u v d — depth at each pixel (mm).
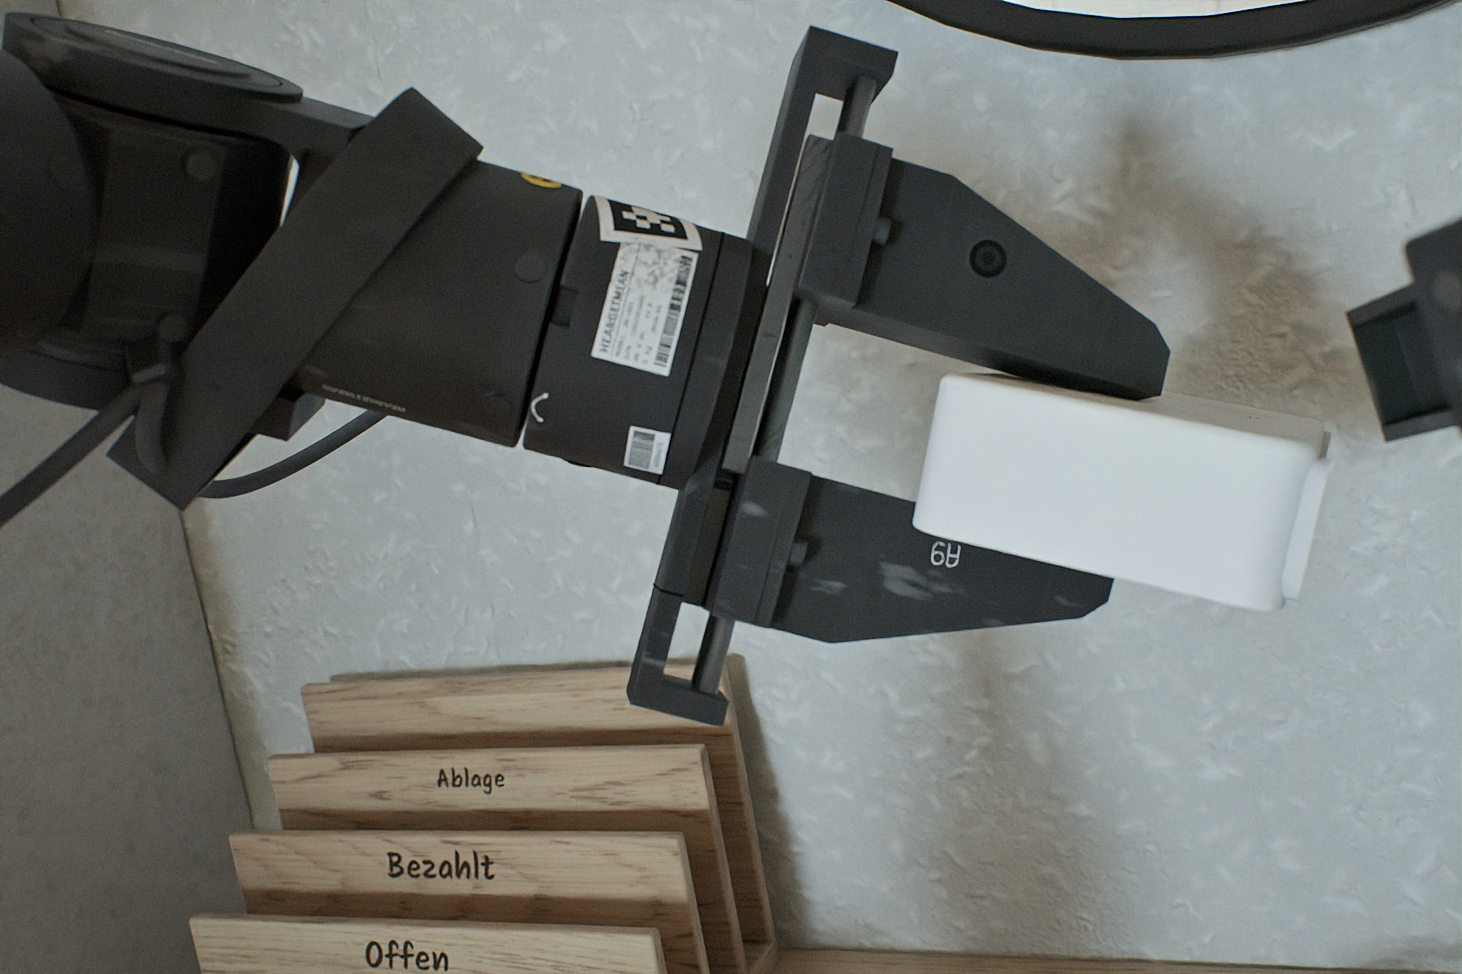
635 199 638
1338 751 571
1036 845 628
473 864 635
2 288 249
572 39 634
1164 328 562
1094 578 314
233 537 770
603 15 626
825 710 655
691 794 624
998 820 633
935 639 627
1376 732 564
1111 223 562
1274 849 589
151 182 273
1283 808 584
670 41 616
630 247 293
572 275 288
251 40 699
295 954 642
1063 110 560
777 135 319
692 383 291
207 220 282
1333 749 571
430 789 680
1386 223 525
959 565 311
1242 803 590
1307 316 542
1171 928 613
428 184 285
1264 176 537
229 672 791
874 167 305
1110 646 597
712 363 290
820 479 308
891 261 311
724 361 290
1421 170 517
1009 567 312
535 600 703
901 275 311
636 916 607
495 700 697
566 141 645
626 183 638
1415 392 266
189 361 285
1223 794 592
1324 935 588
